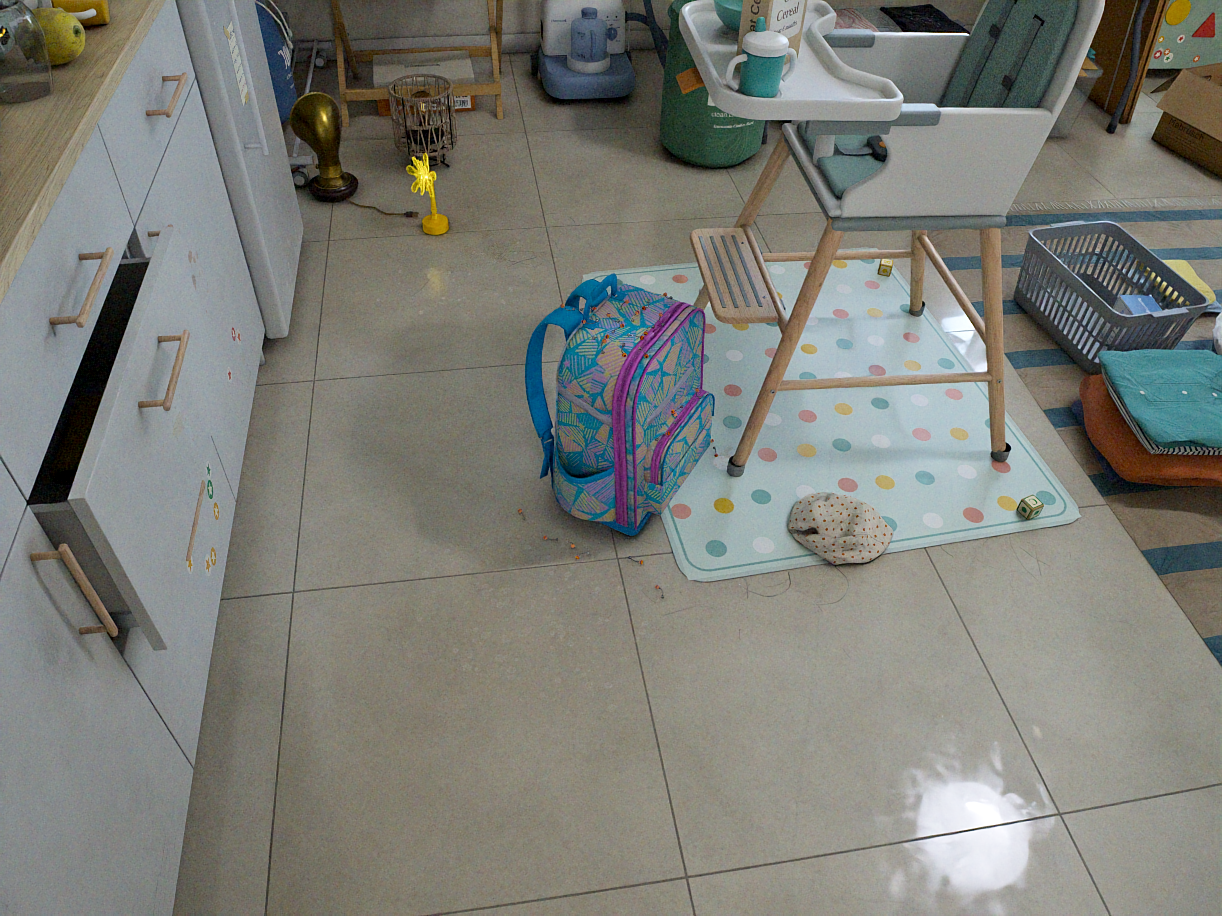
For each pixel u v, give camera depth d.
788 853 1.342
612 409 1.552
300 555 1.711
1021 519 1.829
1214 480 1.808
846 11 2.965
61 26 1.182
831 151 1.676
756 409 1.807
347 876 1.298
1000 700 1.535
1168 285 2.177
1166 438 1.779
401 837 1.342
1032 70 1.511
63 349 1.015
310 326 2.209
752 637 1.613
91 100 1.151
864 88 1.461
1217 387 1.910
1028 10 1.527
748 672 1.562
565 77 3.069
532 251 2.473
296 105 2.494
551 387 2.075
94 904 0.954
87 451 0.960
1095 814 1.394
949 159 1.530
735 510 1.823
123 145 1.253
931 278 2.443
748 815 1.382
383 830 1.348
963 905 1.294
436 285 2.346
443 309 2.274
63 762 0.923
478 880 1.302
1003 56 1.592
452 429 1.967
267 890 1.281
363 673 1.537
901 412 2.048
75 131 1.089
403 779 1.406
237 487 1.703
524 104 3.132
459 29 3.371
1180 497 1.882
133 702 1.120
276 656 1.554
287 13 3.113
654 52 3.503
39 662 0.895
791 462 1.924
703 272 1.849
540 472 1.884
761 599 1.672
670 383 1.629
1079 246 2.582
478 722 1.480
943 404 2.073
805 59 1.541
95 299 1.117
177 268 1.281
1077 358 2.181
